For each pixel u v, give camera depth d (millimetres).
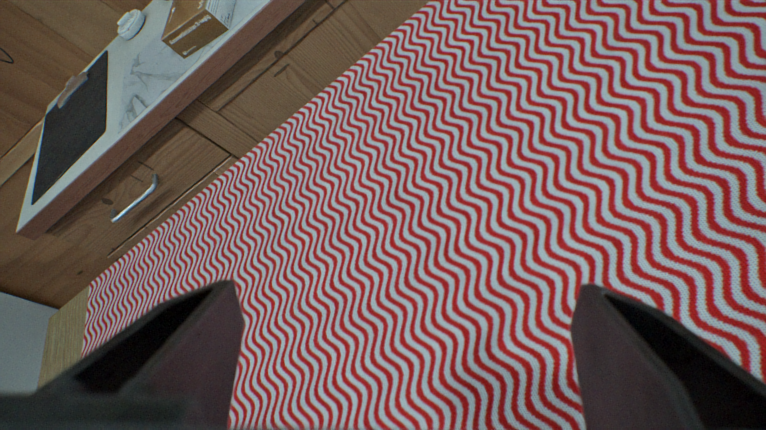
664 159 423
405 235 544
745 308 349
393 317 508
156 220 1161
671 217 400
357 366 507
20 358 1684
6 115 1349
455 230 510
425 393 454
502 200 494
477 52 599
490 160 522
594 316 107
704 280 370
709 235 380
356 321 532
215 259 720
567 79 511
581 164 463
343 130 680
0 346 1656
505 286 454
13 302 1766
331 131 694
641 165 431
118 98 1057
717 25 446
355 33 959
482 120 551
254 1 877
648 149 434
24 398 57
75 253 1745
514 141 515
